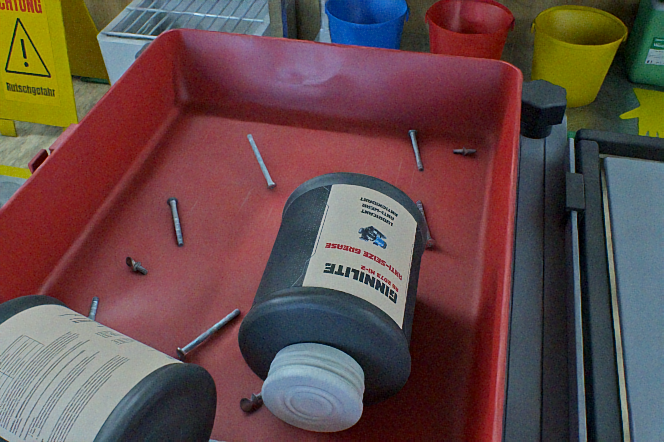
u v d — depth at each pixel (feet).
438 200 1.602
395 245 1.140
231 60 1.847
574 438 1.112
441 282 1.408
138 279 1.433
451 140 1.781
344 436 1.151
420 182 1.654
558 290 1.401
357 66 1.763
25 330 0.984
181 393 0.987
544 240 1.514
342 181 1.213
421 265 1.446
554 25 6.293
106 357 0.952
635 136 1.721
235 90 1.904
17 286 1.339
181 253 1.489
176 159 1.745
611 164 1.602
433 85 1.742
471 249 1.478
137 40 6.502
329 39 7.247
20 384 0.919
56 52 6.523
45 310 1.042
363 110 1.840
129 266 1.456
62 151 1.440
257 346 1.083
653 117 6.009
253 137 1.811
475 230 1.523
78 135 1.489
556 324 1.336
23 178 6.597
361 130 1.824
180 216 1.580
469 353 1.268
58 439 0.872
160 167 1.722
